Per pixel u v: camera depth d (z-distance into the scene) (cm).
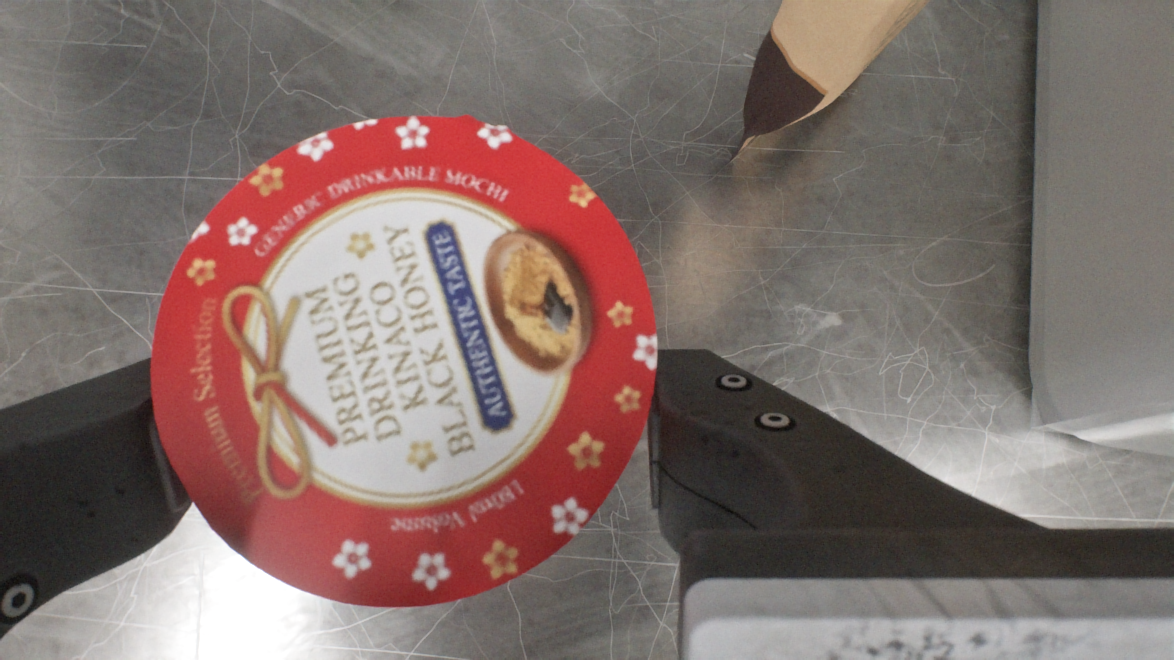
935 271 24.1
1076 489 22.8
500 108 24.9
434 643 21.2
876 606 5.7
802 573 6.0
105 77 24.6
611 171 24.5
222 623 21.1
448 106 24.8
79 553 11.3
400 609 21.4
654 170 24.6
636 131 24.8
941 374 23.4
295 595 21.4
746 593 5.8
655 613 21.6
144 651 20.9
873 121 25.2
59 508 11.0
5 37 24.8
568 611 21.5
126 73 24.7
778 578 6.0
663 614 21.6
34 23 25.0
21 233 23.4
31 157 23.9
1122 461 23.0
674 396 11.3
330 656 21.1
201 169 24.0
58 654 20.8
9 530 10.5
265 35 25.1
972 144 25.2
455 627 21.3
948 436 23.0
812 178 24.7
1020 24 26.2
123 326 22.9
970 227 24.5
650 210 24.3
